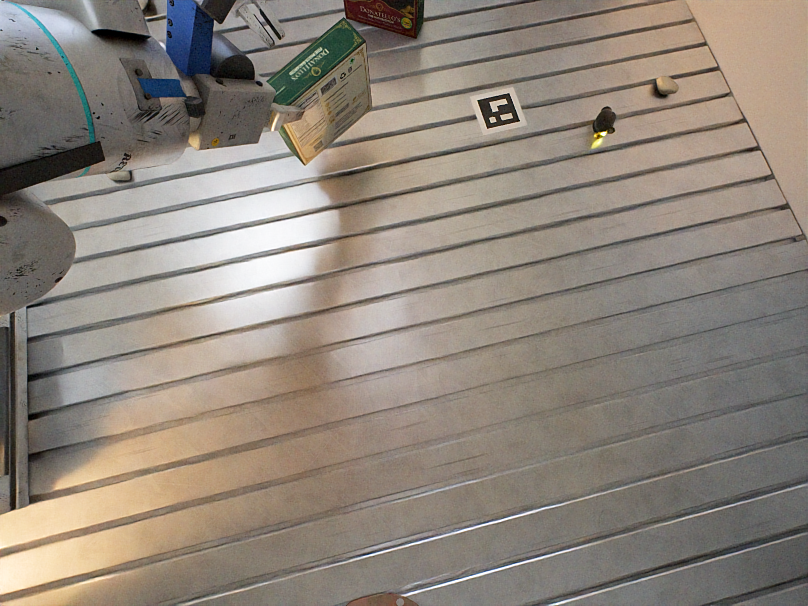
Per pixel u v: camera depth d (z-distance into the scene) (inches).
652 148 23.86
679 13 26.29
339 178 23.21
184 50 11.38
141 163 11.19
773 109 22.71
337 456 19.61
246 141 15.08
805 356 20.98
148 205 22.70
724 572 18.55
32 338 21.05
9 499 18.09
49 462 19.43
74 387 20.28
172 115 10.81
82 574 18.35
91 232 22.28
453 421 20.05
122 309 21.26
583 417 20.15
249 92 13.35
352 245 22.23
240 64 12.95
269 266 21.90
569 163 23.57
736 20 23.61
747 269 22.10
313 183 23.12
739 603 18.29
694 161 24.04
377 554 18.61
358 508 19.49
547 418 20.15
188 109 11.12
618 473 19.53
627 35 25.83
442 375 20.58
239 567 18.43
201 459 19.96
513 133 24.02
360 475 19.41
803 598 18.33
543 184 23.23
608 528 18.95
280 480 19.76
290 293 21.55
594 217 23.28
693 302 21.67
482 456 19.67
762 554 18.74
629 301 21.60
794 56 21.10
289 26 25.77
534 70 25.12
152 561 18.88
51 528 18.75
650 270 22.25
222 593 18.26
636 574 18.92
